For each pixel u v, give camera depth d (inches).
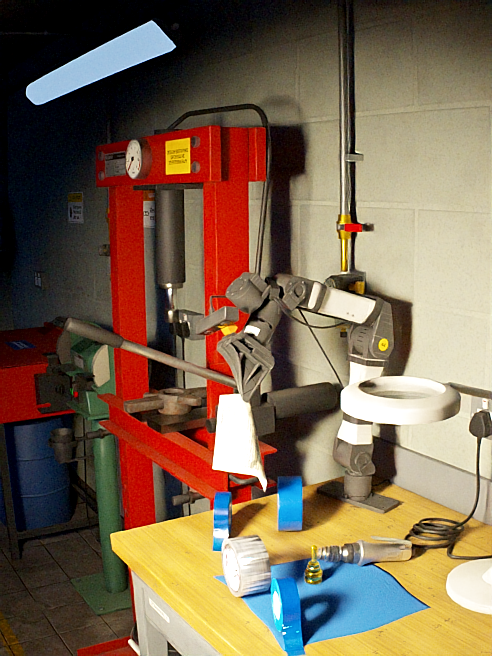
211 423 68.56
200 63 94.52
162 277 79.73
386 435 72.28
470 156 59.37
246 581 49.05
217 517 59.16
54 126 146.75
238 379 57.08
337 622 47.12
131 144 76.62
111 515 112.61
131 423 89.36
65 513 141.23
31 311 172.61
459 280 62.20
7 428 133.20
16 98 170.71
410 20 62.61
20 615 107.37
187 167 69.19
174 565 55.44
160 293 111.35
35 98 133.97
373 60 67.46
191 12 95.31
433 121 62.29
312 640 45.06
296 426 85.24
